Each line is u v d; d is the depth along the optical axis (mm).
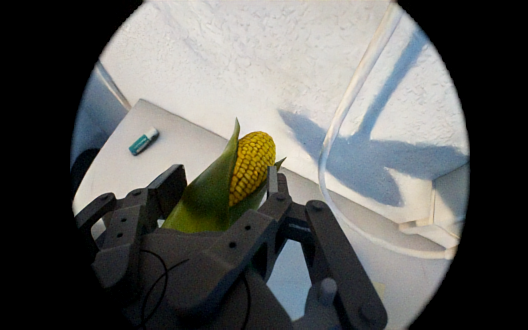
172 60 176
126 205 82
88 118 802
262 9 101
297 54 118
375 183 206
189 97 226
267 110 183
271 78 146
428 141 124
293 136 201
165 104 274
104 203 81
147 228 78
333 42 101
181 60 171
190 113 264
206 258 51
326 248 64
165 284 50
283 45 117
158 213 103
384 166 174
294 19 99
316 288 58
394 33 81
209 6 111
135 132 268
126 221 65
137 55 191
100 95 391
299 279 224
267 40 118
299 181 269
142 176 246
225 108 213
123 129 268
